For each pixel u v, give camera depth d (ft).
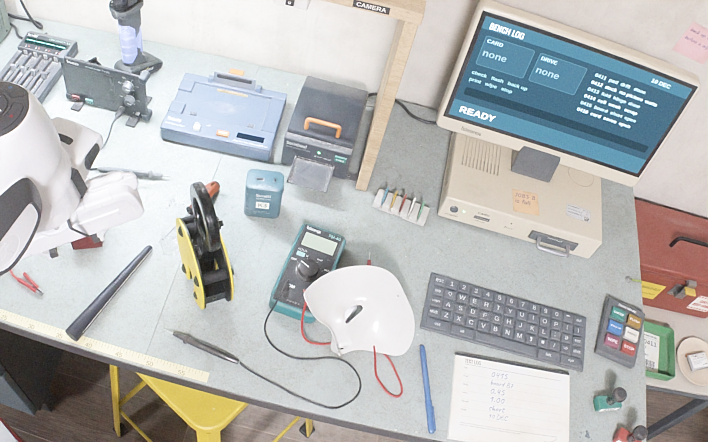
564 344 3.520
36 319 3.119
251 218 3.688
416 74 4.295
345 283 3.285
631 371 3.514
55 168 1.921
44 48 4.022
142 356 3.121
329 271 3.452
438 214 3.880
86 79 3.762
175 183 3.737
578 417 3.306
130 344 3.145
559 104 3.530
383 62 4.266
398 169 4.068
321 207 3.810
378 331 3.357
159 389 3.465
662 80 3.258
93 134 2.235
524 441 3.158
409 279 3.632
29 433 5.095
